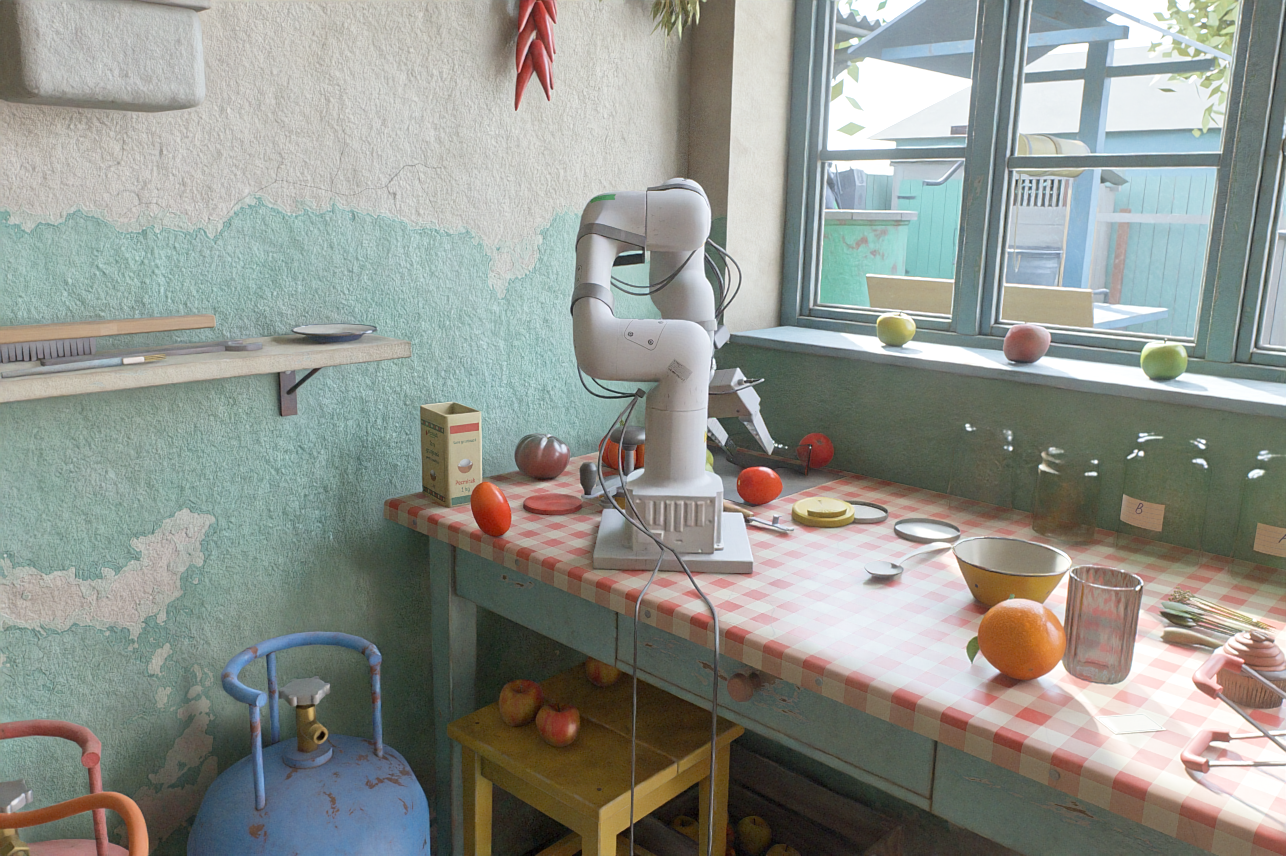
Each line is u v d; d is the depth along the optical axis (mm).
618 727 1509
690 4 1753
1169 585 1236
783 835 1924
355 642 1331
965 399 1605
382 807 1253
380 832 1234
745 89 1860
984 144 1708
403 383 1547
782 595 1181
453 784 1595
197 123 1267
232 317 1338
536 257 1698
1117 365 1592
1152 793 795
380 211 1472
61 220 1174
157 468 1299
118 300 1233
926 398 1652
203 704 1395
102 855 1085
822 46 1913
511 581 1424
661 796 1443
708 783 1540
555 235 1721
